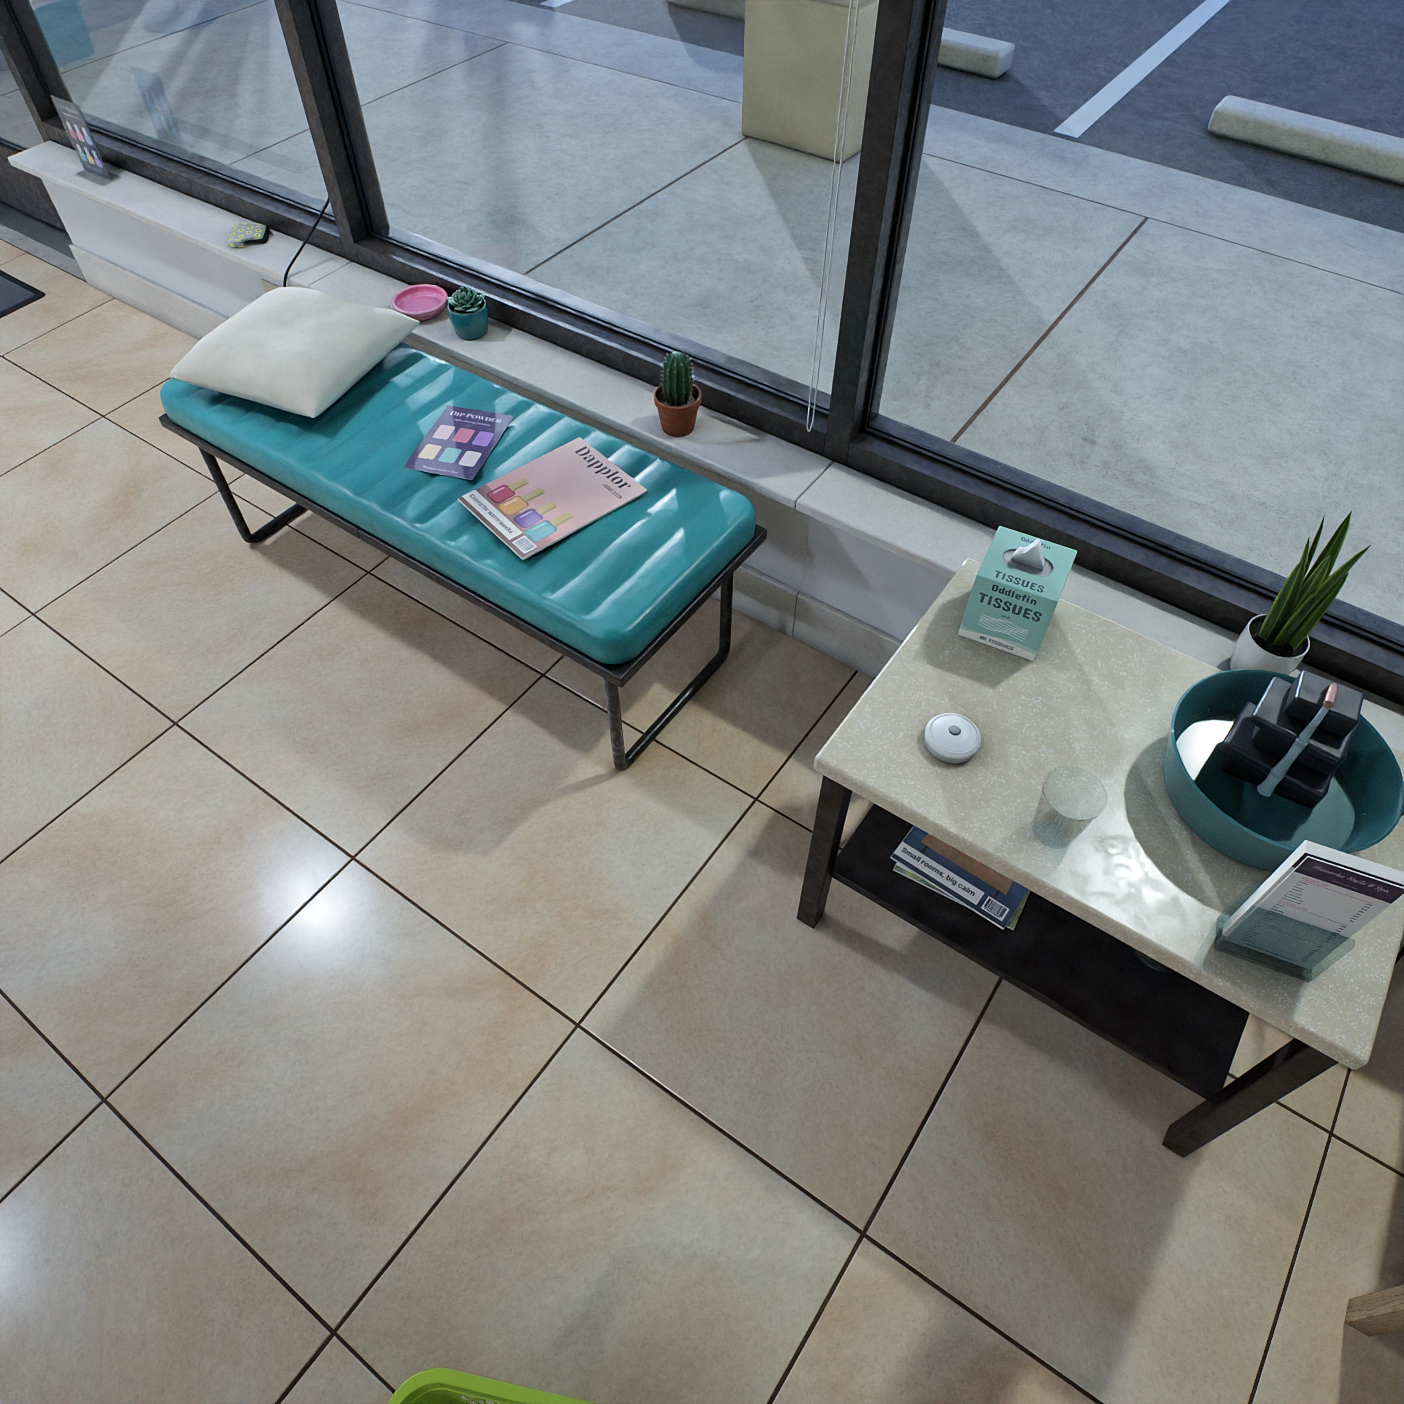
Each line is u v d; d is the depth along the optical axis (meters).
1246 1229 1.386
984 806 1.254
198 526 2.334
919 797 1.263
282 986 1.619
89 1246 1.372
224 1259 1.365
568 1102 1.504
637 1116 1.491
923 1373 1.281
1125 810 1.249
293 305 1.949
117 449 2.524
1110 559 1.603
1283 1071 1.162
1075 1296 1.336
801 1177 1.436
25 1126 1.475
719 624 2.130
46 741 1.935
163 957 1.650
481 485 1.752
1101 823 1.237
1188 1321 1.315
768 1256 1.371
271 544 2.293
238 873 1.751
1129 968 1.460
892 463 1.743
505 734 1.945
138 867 1.758
